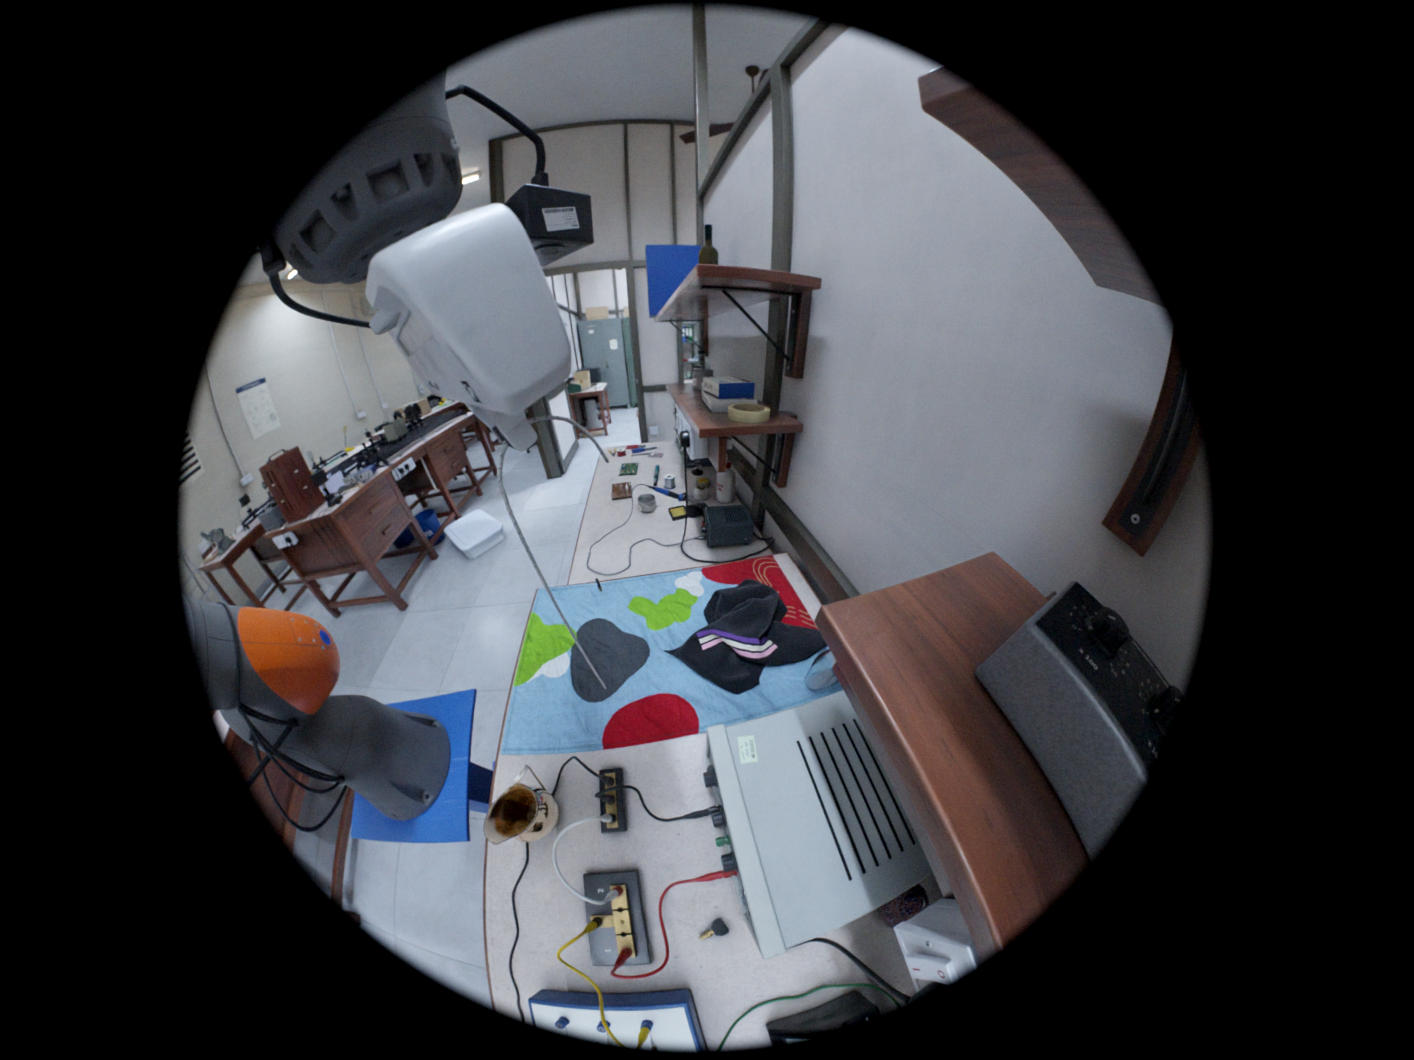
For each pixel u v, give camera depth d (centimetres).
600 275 473.3
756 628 51.3
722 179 72.8
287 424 170.0
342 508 106.5
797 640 52.0
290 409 171.1
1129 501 9.1
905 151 17.4
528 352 8.2
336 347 229.2
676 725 41.0
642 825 29.0
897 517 40.2
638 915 18.7
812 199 38.5
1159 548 7.1
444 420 232.3
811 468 63.7
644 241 199.2
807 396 60.1
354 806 23.7
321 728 19.8
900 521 39.7
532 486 299.2
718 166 70.2
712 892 21.9
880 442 41.5
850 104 18.4
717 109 115.4
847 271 38.1
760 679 47.4
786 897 14.3
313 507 97.1
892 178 21.8
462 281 5.7
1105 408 10.8
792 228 47.9
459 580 177.9
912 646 16.0
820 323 49.5
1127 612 9.8
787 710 29.5
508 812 25.5
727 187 71.2
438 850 54.0
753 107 37.2
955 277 21.4
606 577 78.7
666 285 114.2
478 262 5.8
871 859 15.7
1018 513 21.5
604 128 125.9
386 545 142.9
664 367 272.9
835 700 29.8
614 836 27.6
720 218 84.7
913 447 35.2
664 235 198.8
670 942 16.4
